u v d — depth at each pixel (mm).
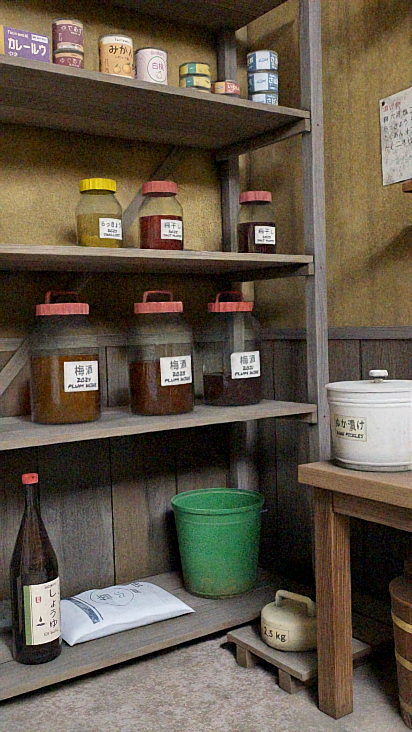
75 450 1947
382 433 1340
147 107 1710
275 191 2158
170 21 2072
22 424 1667
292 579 2196
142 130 1907
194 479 2164
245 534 1873
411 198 1752
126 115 1769
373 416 1339
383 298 1842
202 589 1886
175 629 1703
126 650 1600
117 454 2020
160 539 2107
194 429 2159
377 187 1837
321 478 1397
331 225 1977
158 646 1636
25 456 1870
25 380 1865
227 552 1859
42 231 1875
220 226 2189
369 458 1354
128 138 1983
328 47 1948
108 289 1986
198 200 2142
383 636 1677
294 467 2168
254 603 1847
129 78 1555
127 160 2007
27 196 1850
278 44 2110
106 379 2003
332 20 1931
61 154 1898
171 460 2121
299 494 2157
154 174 2047
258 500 1994
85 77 1498
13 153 1827
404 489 1231
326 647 1448
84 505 1963
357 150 1885
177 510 1904
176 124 1861
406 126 1749
